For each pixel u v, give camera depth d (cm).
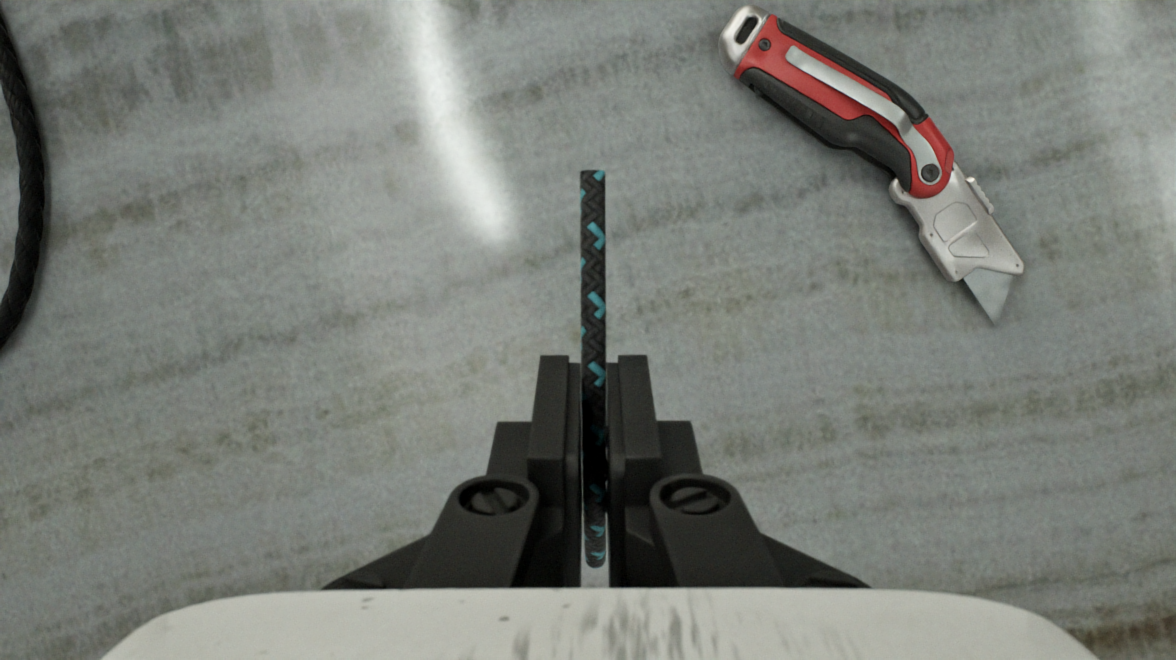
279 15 40.3
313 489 39.9
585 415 16.1
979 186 37.9
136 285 40.2
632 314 39.7
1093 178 39.4
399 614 9.0
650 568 12.5
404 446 39.9
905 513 39.4
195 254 40.2
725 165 39.8
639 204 39.8
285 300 40.1
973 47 39.6
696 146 39.8
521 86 40.0
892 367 39.5
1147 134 39.4
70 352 40.2
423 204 40.0
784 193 39.7
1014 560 39.2
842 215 39.6
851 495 39.4
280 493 39.9
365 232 40.0
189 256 40.2
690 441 15.0
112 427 40.1
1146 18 39.5
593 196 15.5
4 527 40.2
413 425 39.9
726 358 39.6
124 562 40.0
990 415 39.3
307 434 40.0
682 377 39.6
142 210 40.3
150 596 40.0
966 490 39.3
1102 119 39.4
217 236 40.2
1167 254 39.3
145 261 40.2
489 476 13.0
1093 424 39.2
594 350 15.6
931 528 39.3
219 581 39.9
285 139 40.2
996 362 39.4
